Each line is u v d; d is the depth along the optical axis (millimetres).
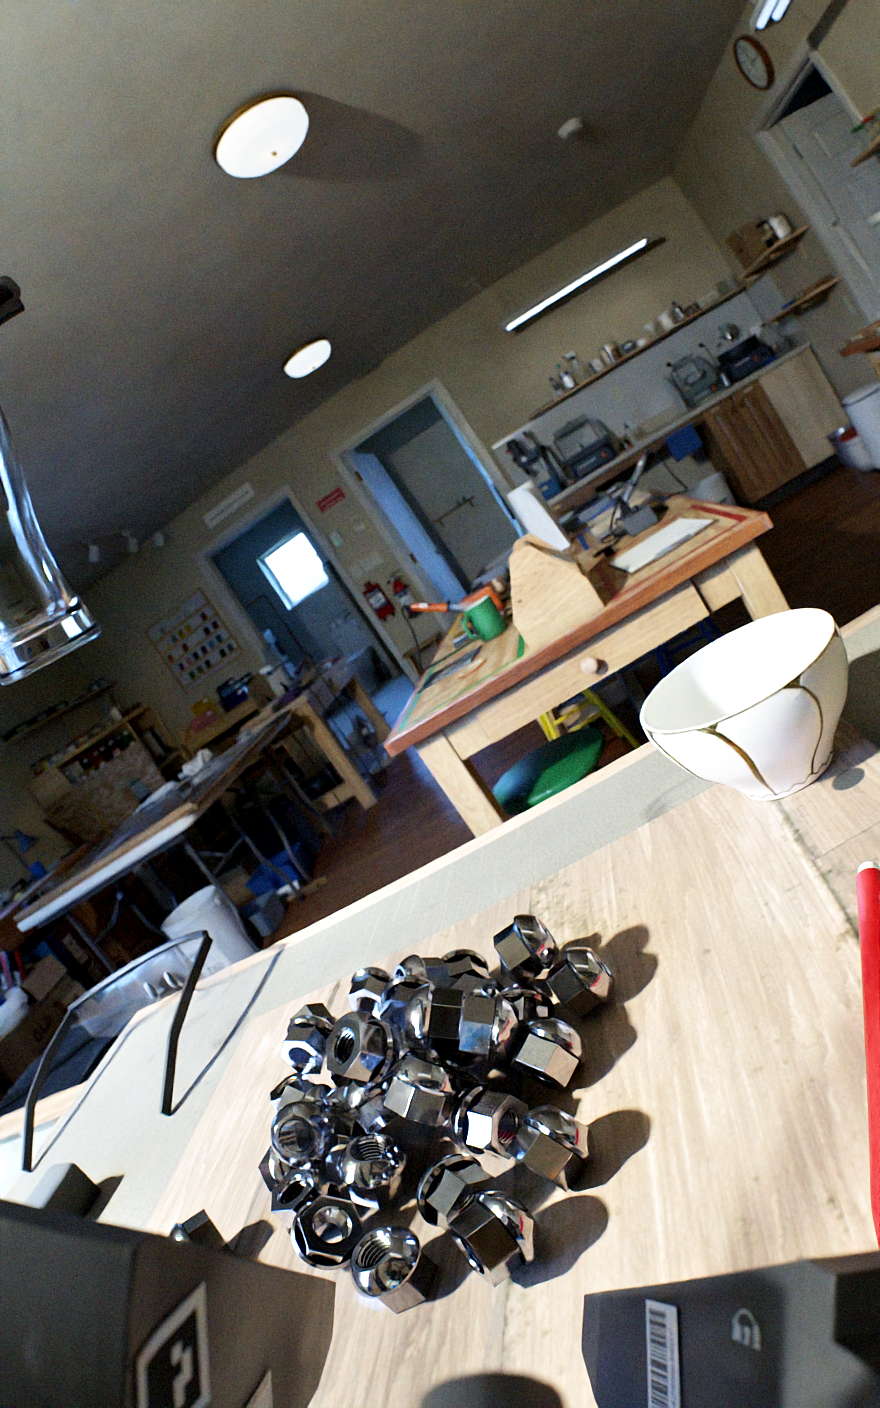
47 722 5748
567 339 5451
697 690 373
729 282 5069
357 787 4479
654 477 5667
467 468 7480
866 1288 52
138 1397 51
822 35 2448
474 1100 231
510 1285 181
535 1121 203
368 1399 166
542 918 357
